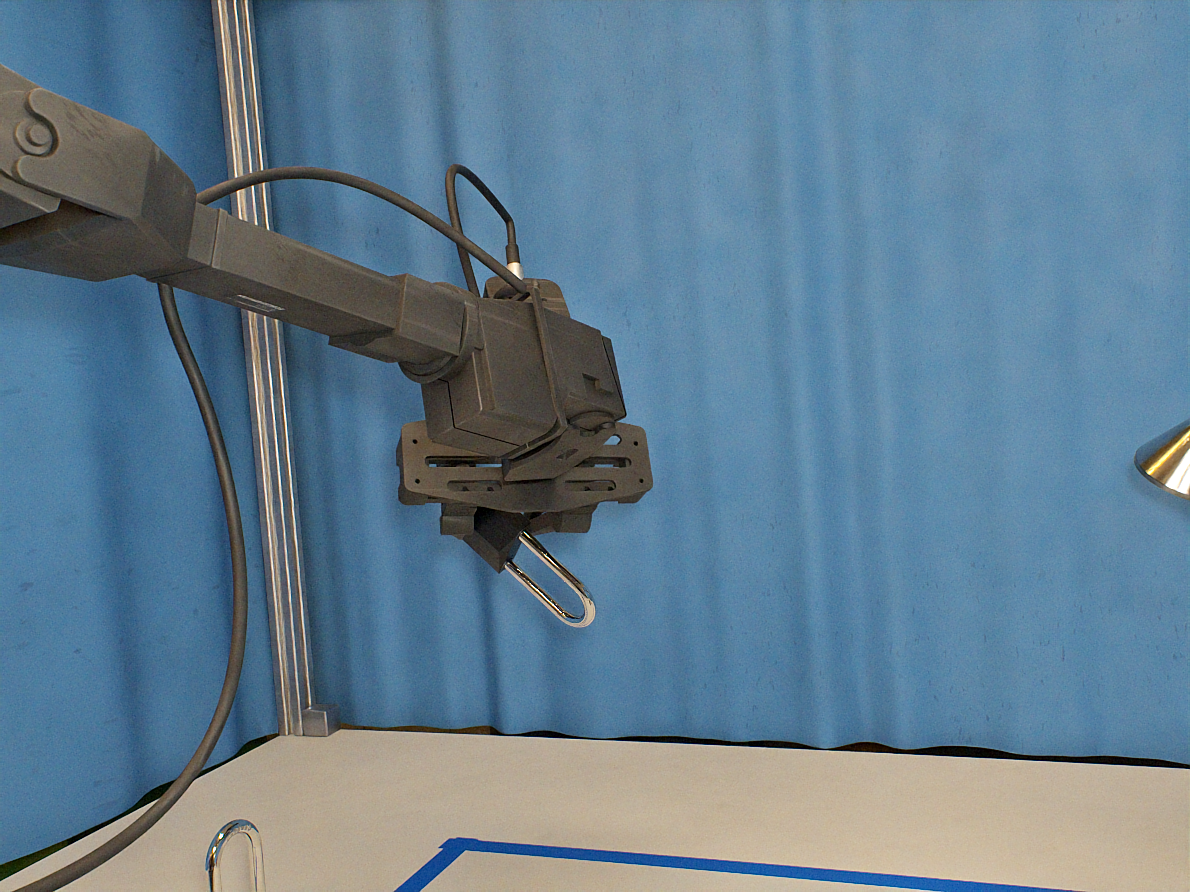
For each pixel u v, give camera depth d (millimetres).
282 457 1187
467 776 1030
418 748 1123
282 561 1187
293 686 1194
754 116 1027
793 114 1008
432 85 1145
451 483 663
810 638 1031
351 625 1212
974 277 972
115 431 1033
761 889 763
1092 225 938
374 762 1091
